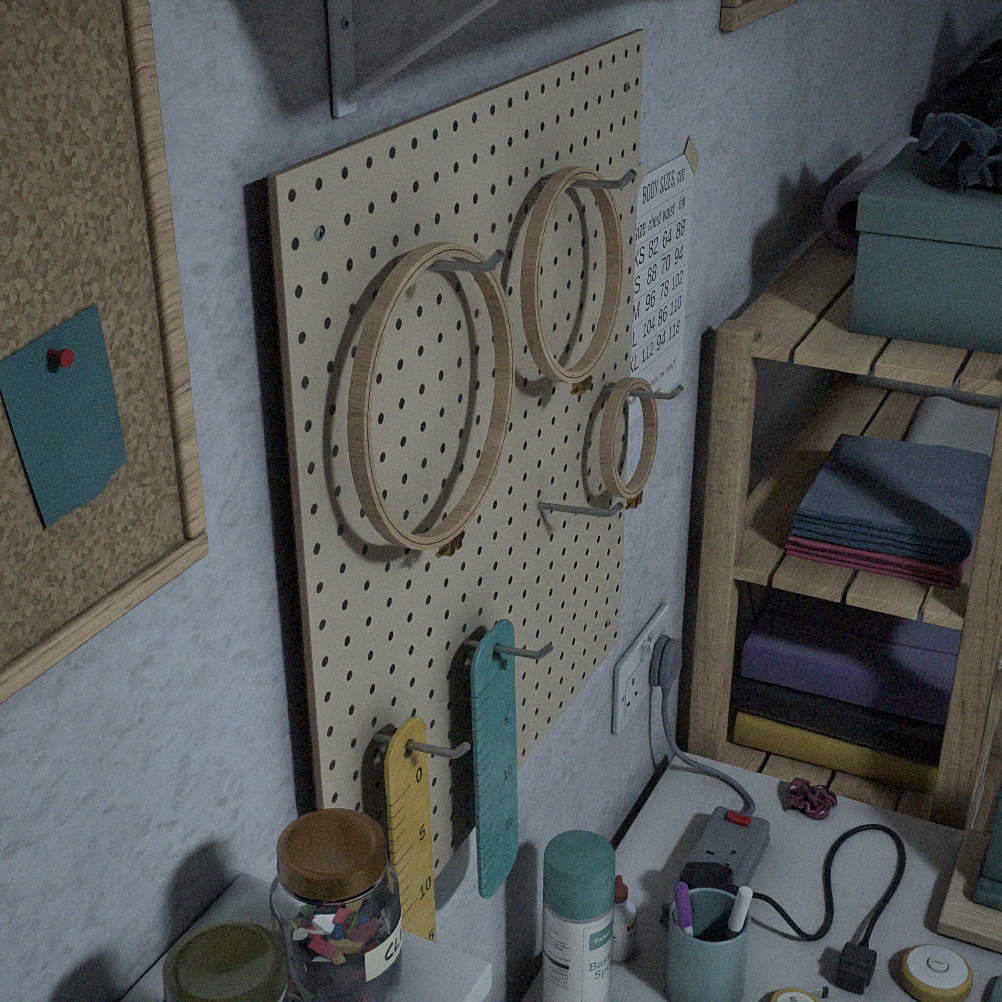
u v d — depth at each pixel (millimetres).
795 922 1460
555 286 1081
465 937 1252
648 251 1321
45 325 612
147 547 707
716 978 1322
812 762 1765
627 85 1127
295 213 748
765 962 1410
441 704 1045
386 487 900
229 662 821
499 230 974
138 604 703
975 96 2278
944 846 1562
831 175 1922
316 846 749
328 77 793
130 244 651
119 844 759
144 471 693
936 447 1747
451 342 942
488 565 1072
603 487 1270
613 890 1275
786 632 1770
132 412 676
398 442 903
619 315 1219
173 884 814
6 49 561
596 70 1069
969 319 1456
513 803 1140
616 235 1087
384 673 950
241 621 824
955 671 1540
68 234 613
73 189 610
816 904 1483
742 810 1618
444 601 1014
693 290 1472
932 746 1673
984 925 1424
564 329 1114
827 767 1760
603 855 1264
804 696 1736
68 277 619
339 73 791
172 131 683
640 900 1489
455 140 891
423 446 935
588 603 1296
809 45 1690
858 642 1749
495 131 938
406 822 965
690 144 1366
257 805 882
